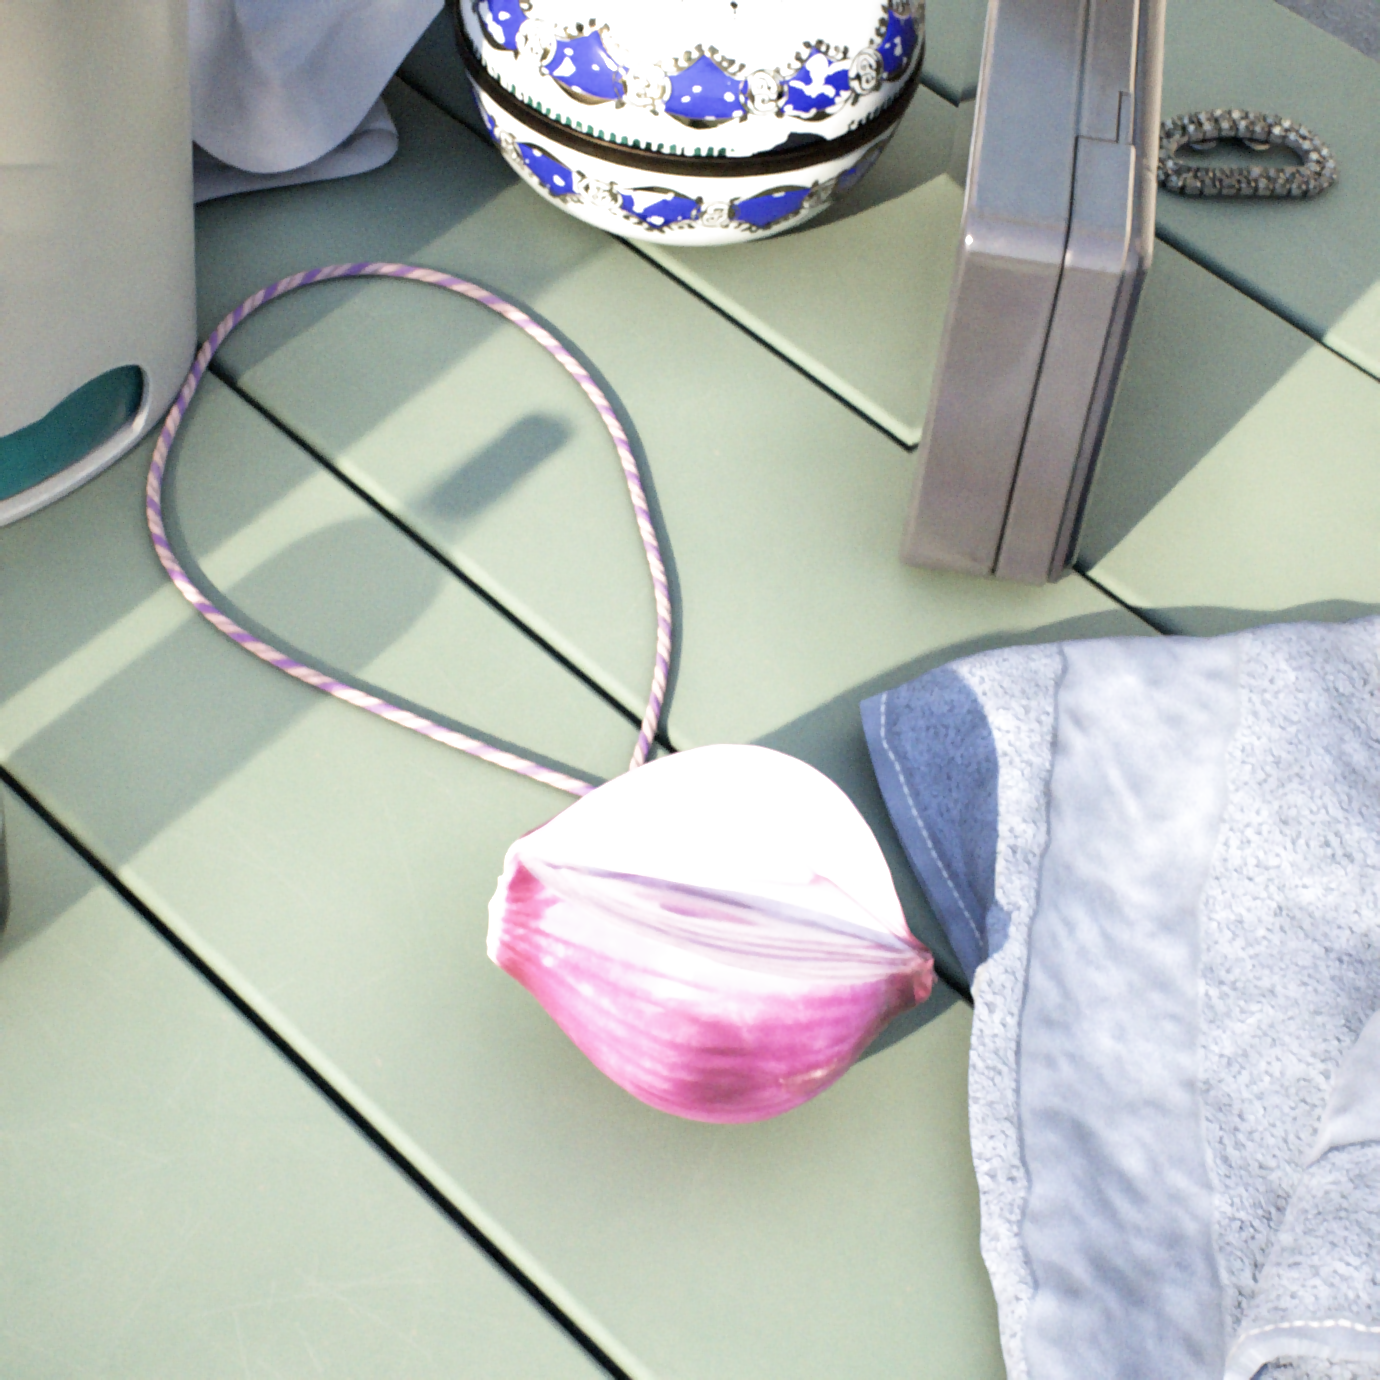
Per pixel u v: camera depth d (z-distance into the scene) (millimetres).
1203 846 645
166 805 641
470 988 615
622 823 584
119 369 702
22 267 648
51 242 651
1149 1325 566
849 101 746
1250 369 775
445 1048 604
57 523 697
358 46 795
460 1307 564
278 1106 591
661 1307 568
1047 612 706
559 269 777
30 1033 598
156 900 624
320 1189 579
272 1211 574
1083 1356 553
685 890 585
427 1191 588
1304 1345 542
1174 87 859
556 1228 577
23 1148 579
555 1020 580
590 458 729
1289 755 654
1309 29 885
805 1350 564
